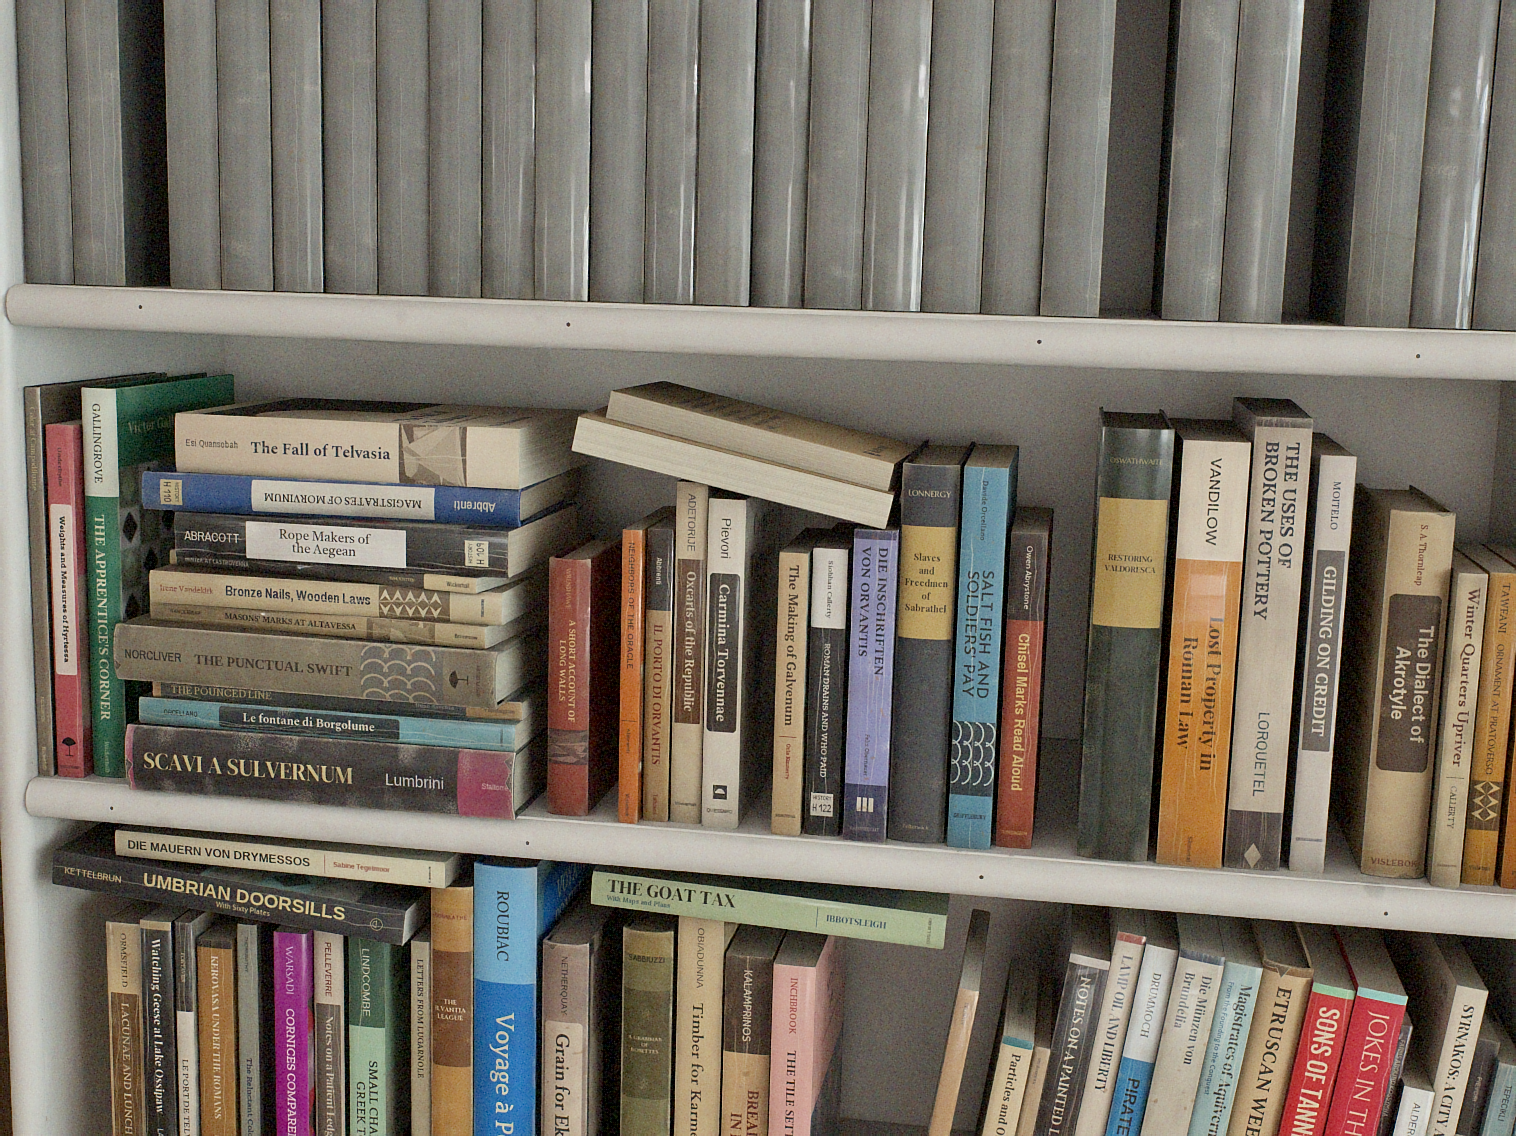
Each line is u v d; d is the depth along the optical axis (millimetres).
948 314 988
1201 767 1007
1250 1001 1023
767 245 1007
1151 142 1214
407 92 1027
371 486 1060
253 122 1041
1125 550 995
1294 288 1213
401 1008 1147
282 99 1037
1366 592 1046
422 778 1068
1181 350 962
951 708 1052
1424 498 1052
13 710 1111
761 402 1285
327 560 1061
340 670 1061
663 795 1068
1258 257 960
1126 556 996
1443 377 948
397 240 1042
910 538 1019
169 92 1048
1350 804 1061
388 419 1077
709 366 1288
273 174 1049
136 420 1118
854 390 1273
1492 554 1037
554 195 1019
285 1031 1125
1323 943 1080
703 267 1011
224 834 1123
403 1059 1156
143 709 1100
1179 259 969
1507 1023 1094
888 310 997
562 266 1025
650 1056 1091
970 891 1029
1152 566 995
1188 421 1104
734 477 1025
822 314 999
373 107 1035
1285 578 987
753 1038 1081
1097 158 966
